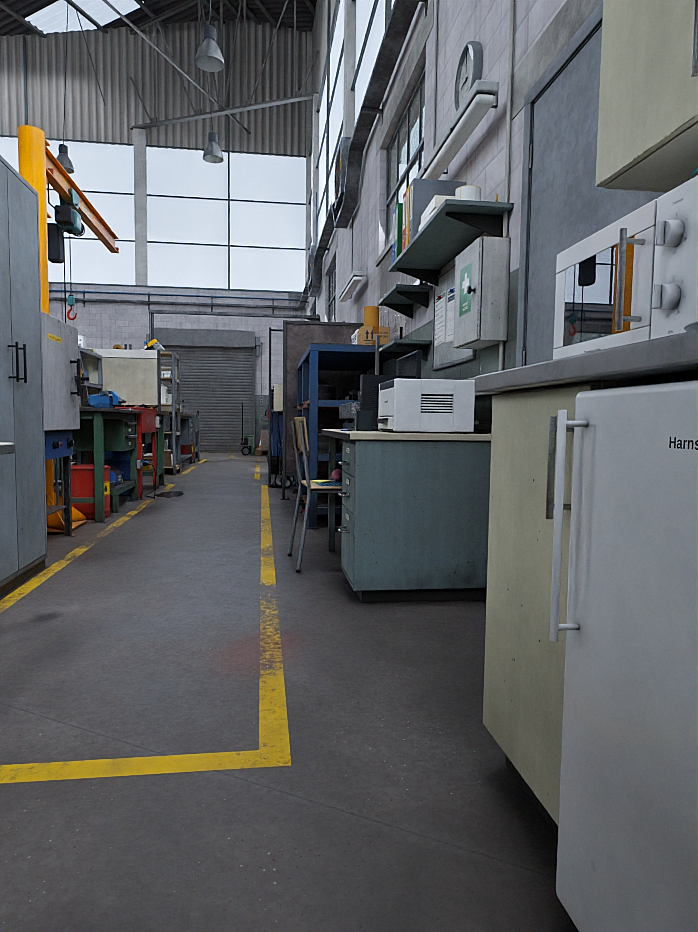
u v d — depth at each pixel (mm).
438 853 1145
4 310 2759
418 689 1848
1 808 1261
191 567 3345
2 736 1546
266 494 6712
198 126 14976
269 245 15409
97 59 14556
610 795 832
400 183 5147
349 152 6399
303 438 3234
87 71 14537
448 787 1352
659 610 730
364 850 1150
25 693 1789
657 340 736
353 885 1063
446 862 1121
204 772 1399
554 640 908
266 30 15022
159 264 15099
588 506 889
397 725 1627
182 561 3484
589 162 2041
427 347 4020
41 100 14457
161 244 15069
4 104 14382
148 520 4888
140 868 1097
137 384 6964
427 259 3496
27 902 1017
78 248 14827
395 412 2669
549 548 1098
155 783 1354
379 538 2692
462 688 1859
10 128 14417
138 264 14912
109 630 2331
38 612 2537
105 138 14705
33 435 3112
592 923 877
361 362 5336
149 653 2107
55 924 973
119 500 6072
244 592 2870
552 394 1087
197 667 1992
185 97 14894
